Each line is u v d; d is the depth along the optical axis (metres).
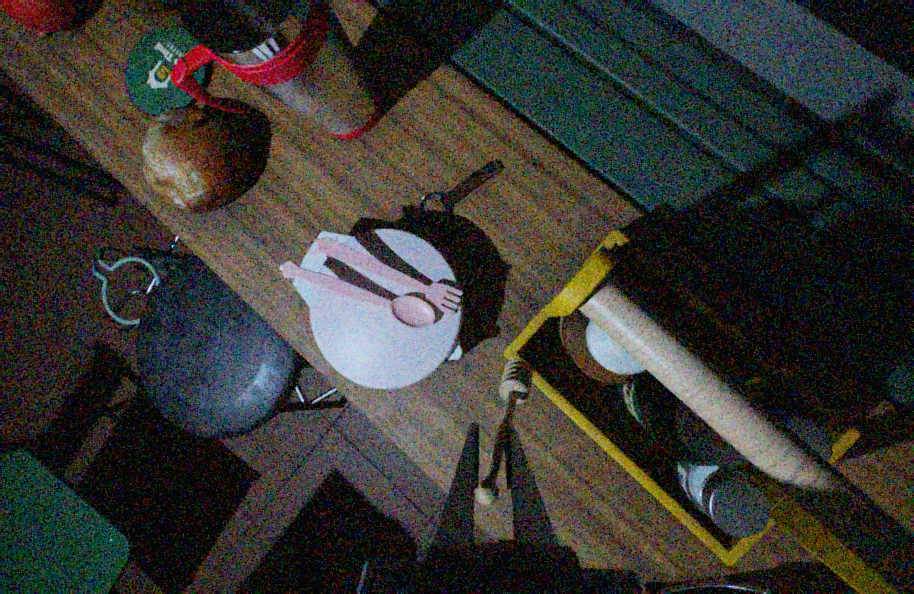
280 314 0.470
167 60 0.497
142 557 1.535
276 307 0.472
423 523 1.391
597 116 0.430
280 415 1.480
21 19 0.483
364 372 0.402
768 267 0.401
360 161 0.464
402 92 0.461
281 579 1.454
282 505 1.465
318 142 0.473
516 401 0.310
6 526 1.095
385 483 1.415
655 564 0.403
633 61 0.416
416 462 0.441
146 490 1.544
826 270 0.393
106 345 1.594
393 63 0.464
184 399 0.788
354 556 1.420
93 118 0.517
